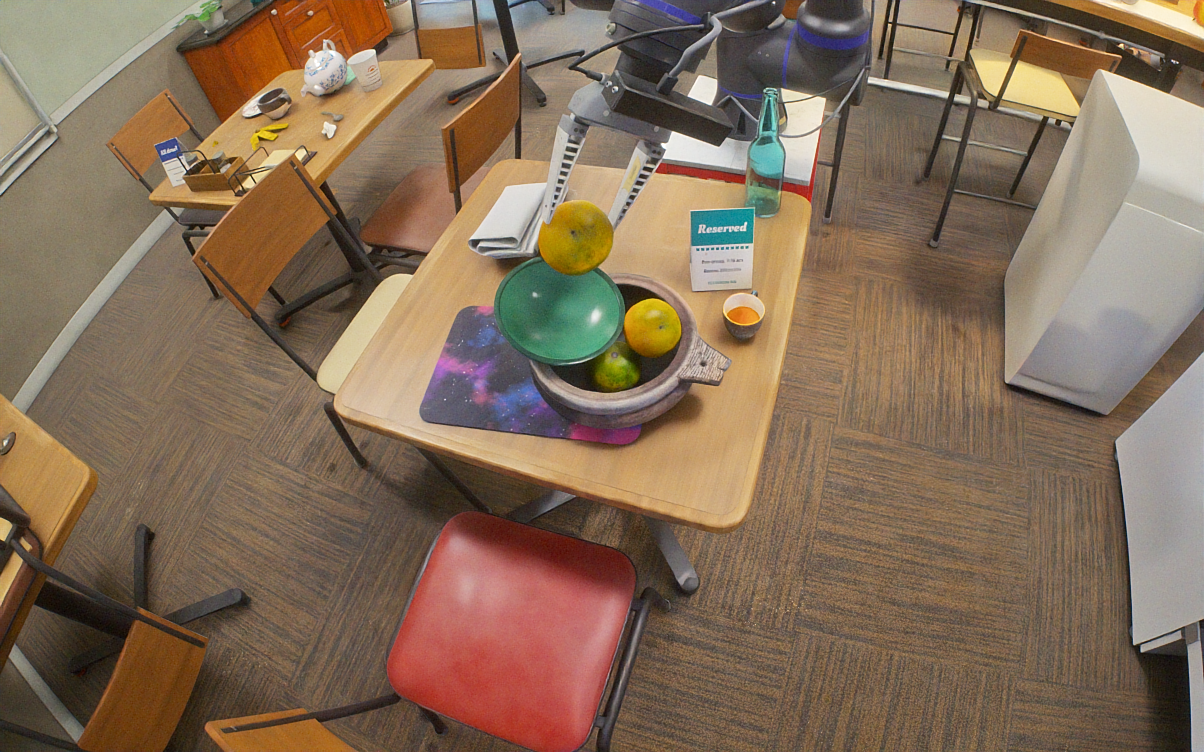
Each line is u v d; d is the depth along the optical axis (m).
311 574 1.541
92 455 1.895
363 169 2.717
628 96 0.447
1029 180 2.162
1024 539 1.347
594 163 2.471
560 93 2.884
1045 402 1.567
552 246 0.593
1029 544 1.337
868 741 1.143
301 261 2.361
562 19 3.516
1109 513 1.333
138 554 1.549
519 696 0.894
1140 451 1.280
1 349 1.943
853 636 1.293
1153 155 0.914
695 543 1.488
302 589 1.516
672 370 0.773
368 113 1.528
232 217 1.154
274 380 1.985
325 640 1.424
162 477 1.794
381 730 1.276
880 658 1.250
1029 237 1.630
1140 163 0.913
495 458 0.844
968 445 1.531
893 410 1.631
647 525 1.460
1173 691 1.013
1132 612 1.142
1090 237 1.145
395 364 0.967
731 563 1.445
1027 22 3.070
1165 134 0.957
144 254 2.657
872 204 2.145
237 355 2.088
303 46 2.943
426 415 0.896
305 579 1.533
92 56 2.018
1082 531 1.323
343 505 1.662
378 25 3.464
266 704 1.322
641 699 1.277
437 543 1.087
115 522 1.701
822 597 1.361
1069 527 1.338
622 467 0.812
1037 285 1.484
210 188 1.431
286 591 1.515
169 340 2.210
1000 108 2.114
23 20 1.613
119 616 1.287
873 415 1.631
